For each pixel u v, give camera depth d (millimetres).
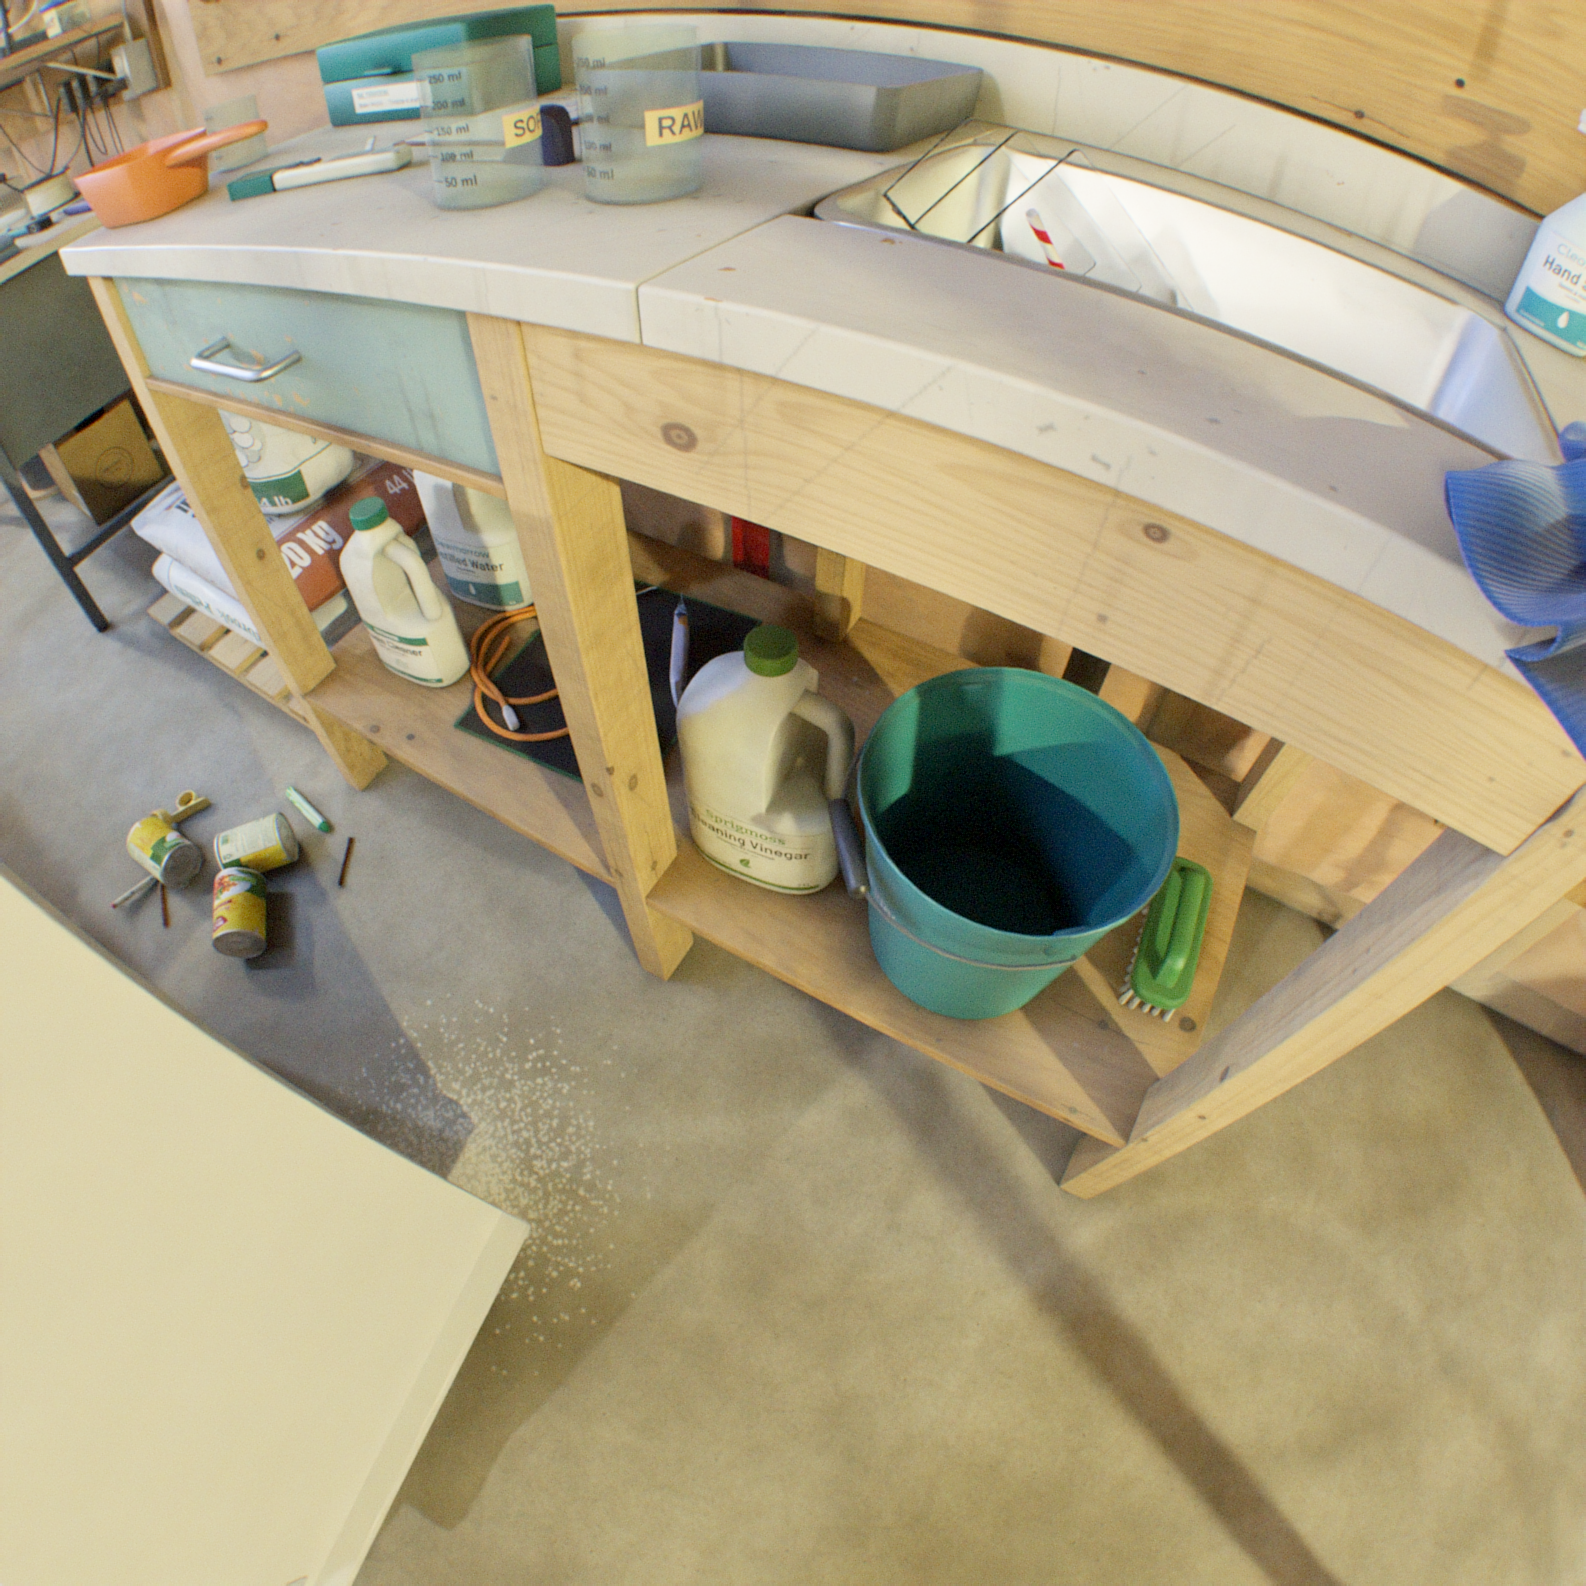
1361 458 263
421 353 438
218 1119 354
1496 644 236
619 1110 942
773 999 1031
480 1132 917
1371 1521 628
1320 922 1101
